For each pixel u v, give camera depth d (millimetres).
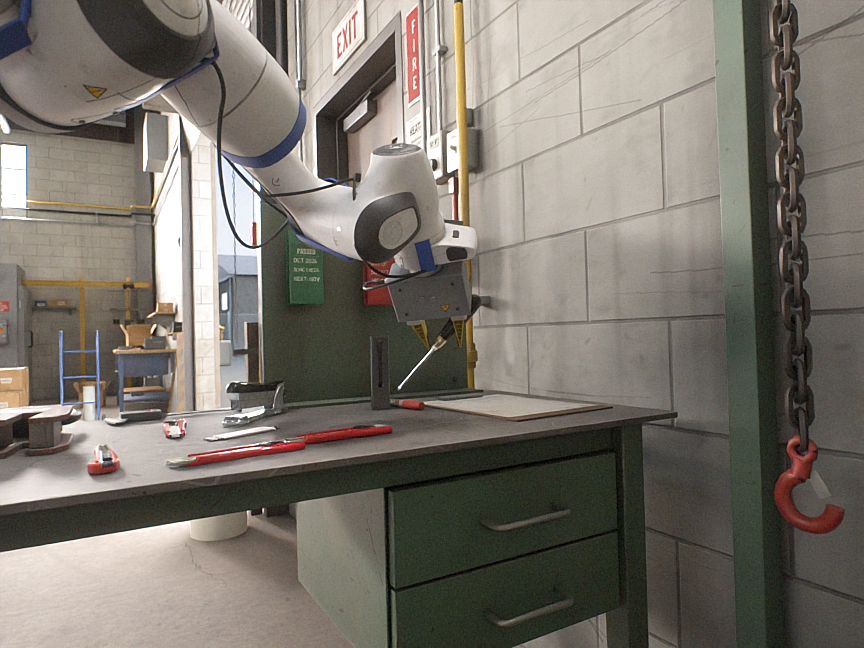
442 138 1666
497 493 820
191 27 423
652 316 1087
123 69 423
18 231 10272
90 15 389
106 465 604
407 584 745
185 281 6500
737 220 875
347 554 867
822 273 828
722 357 965
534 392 1388
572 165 1266
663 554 1072
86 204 10813
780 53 740
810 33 836
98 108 465
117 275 11037
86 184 10823
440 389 1365
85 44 405
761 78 881
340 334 1244
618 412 959
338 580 902
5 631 1980
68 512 575
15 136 10290
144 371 7720
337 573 906
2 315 8826
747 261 862
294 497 689
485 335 1563
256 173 716
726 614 964
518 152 1428
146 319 10994
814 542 842
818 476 714
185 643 1877
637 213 1114
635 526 948
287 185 761
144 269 11002
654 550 1090
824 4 819
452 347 1385
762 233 869
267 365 1164
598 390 1209
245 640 1887
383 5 2091
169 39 410
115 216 11050
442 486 775
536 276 1376
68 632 1965
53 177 10562
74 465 653
